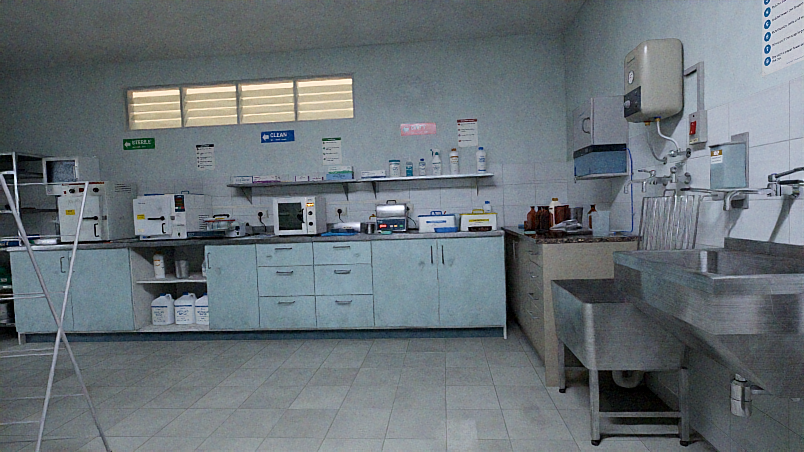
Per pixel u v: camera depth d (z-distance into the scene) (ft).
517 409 7.478
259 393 8.537
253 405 8.015
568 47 12.414
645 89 6.603
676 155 6.501
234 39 12.459
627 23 8.520
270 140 13.647
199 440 6.847
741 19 5.330
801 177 4.499
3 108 14.374
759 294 3.660
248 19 11.205
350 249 11.555
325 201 13.596
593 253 8.155
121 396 8.642
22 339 12.625
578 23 11.466
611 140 8.627
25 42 12.121
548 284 8.252
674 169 6.542
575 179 9.302
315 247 11.633
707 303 3.769
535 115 12.954
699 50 6.207
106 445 6.399
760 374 3.783
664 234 7.330
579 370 8.022
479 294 11.325
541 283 8.430
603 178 9.546
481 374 9.075
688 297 4.062
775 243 4.820
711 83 5.959
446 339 11.532
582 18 11.139
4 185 4.849
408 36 12.717
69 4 10.075
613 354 6.167
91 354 11.394
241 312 11.895
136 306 12.285
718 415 6.024
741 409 4.669
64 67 14.126
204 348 11.546
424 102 13.210
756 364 3.758
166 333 12.346
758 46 5.063
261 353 10.959
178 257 14.069
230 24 11.461
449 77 13.112
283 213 12.375
